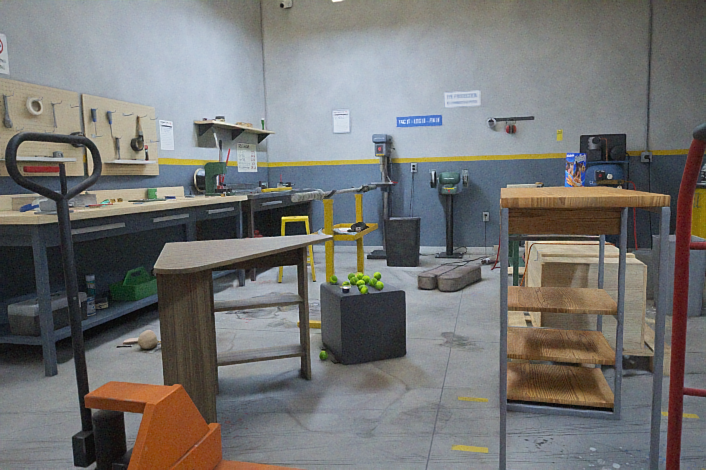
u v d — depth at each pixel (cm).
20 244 290.3
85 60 403.3
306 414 236.7
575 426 219.2
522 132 653.8
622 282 216.8
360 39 688.6
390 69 683.8
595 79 626.9
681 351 100.9
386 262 613.7
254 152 697.4
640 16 607.6
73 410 246.5
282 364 300.6
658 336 164.8
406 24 672.2
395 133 692.1
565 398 231.4
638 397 245.4
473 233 682.9
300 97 717.5
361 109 699.2
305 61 709.9
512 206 171.9
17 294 345.4
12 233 285.3
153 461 147.5
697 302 374.3
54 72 374.3
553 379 252.9
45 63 366.6
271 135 734.1
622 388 255.9
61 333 306.7
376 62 687.1
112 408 153.0
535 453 199.1
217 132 602.1
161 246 499.0
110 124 423.7
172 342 206.0
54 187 374.8
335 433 218.5
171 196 464.9
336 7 691.2
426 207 693.7
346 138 708.8
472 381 269.3
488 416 230.3
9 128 336.4
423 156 686.8
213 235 594.2
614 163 632.6
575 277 275.1
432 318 388.2
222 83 612.9
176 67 521.9
